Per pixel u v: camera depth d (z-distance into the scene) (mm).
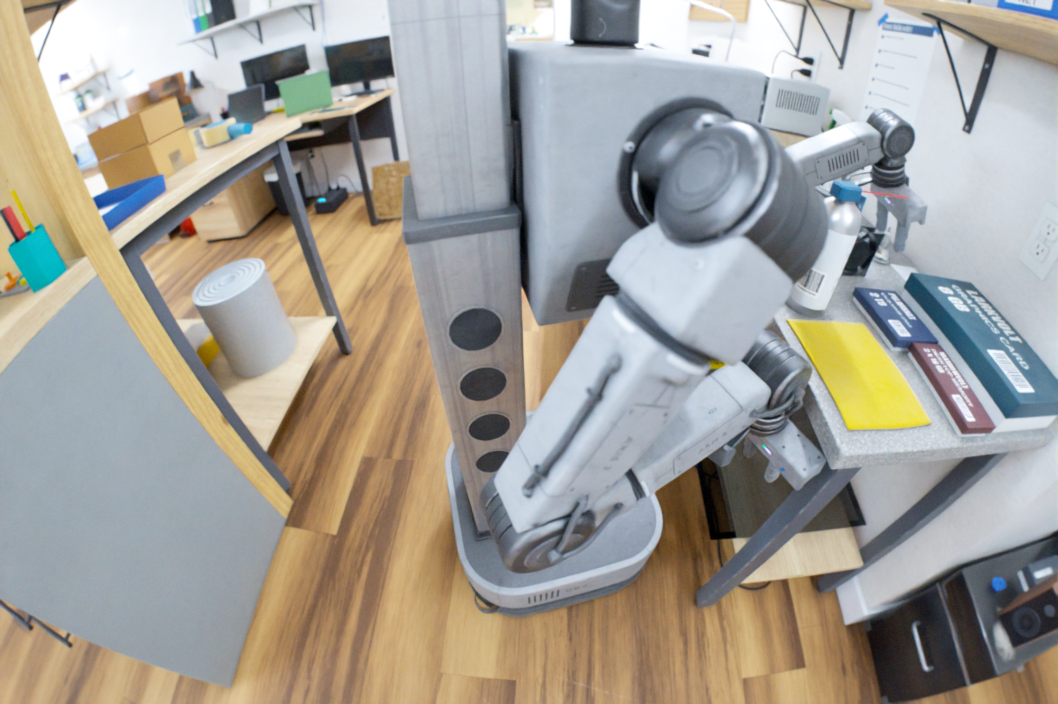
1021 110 364
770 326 564
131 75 2120
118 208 547
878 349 495
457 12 263
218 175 778
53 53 1796
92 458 495
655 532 820
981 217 507
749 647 828
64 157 395
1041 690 500
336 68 2171
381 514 1130
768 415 414
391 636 886
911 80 611
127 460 573
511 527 365
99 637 437
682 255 254
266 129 981
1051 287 372
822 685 726
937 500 560
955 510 563
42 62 1814
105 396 531
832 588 863
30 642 659
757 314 258
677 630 881
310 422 1371
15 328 354
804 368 396
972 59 433
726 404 402
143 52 2015
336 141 2599
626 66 253
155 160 699
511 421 591
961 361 440
